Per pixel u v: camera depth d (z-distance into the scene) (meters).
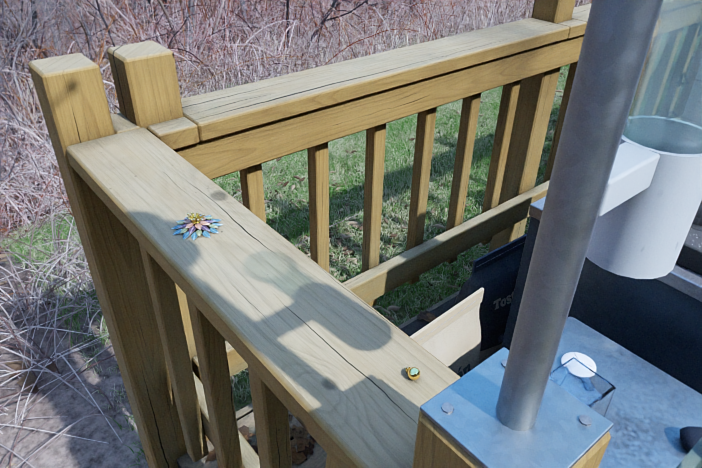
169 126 1.027
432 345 1.192
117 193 0.825
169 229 0.750
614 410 0.952
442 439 0.352
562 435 0.346
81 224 1.069
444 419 0.355
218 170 1.127
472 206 3.265
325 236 1.471
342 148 4.144
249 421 1.585
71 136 0.956
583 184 0.253
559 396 0.371
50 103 0.916
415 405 0.518
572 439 0.344
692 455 0.513
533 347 0.310
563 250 0.274
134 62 0.968
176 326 1.080
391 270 1.662
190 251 0.710
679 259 1.034
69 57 0.961
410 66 1.335
